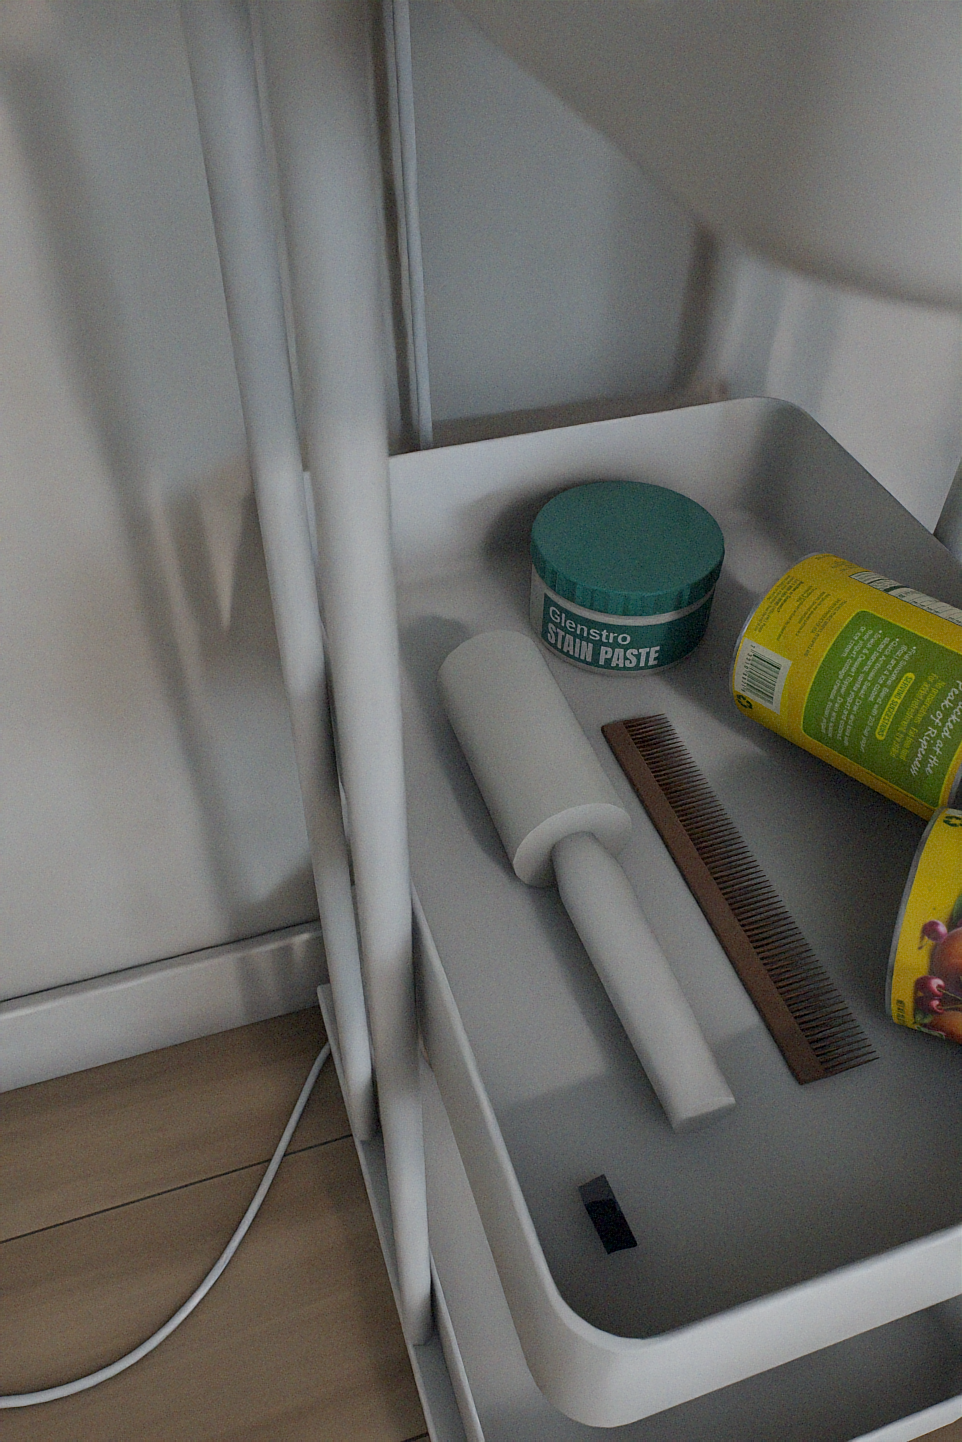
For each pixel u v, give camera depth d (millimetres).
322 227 179
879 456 656
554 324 528
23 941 712
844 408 622
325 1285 711
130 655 583
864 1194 348
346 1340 689
